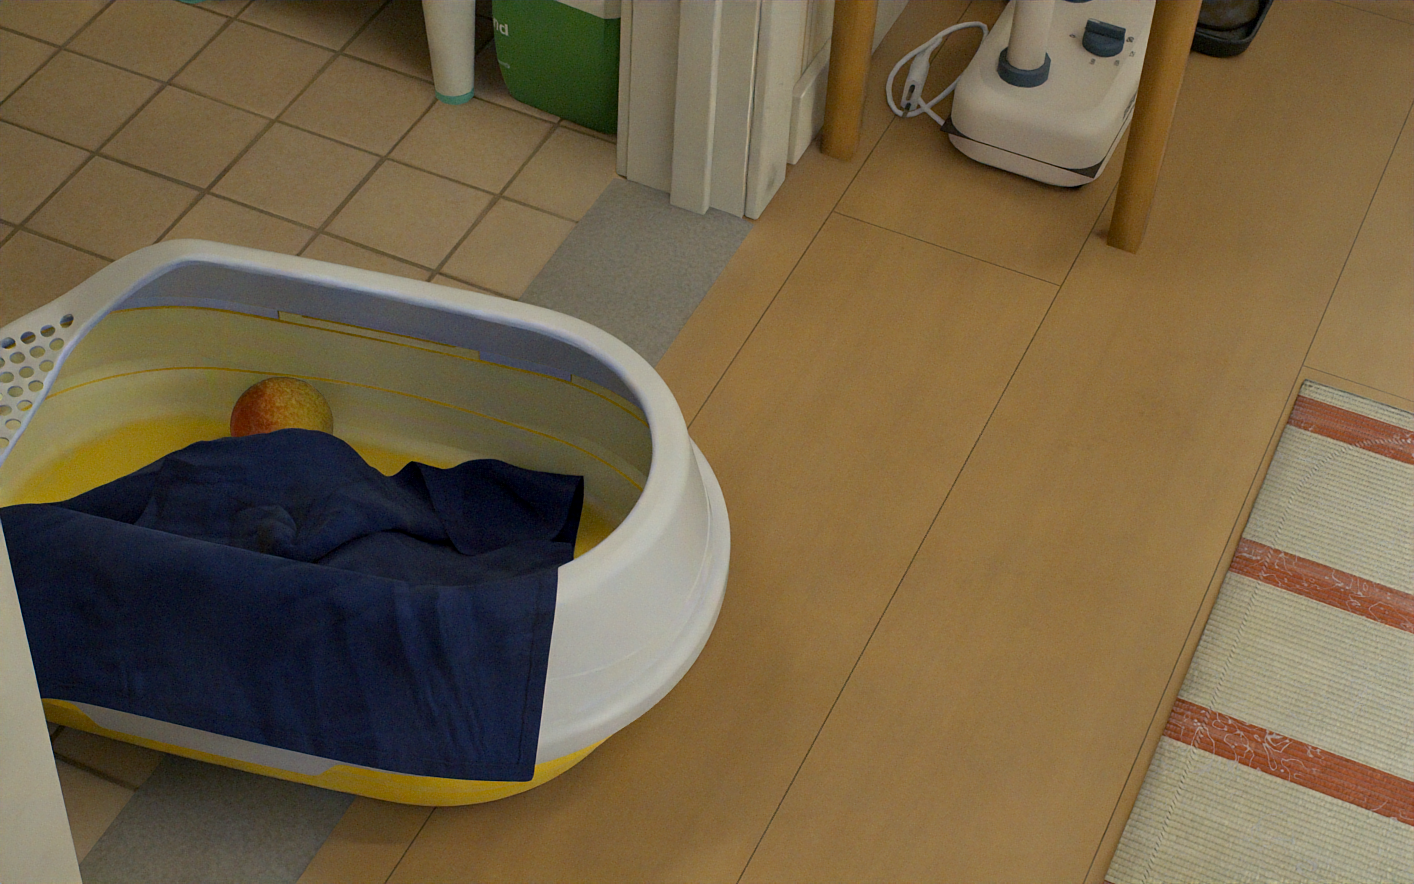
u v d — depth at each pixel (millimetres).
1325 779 1605
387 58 2094
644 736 1608
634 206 1970
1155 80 1849
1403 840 1574
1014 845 1563
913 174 2021
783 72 1899
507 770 1470
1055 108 1974
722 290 1912
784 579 1708
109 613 1473
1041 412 1835
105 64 2072
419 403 1743
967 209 1994
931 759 1607
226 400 1779
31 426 1734
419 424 1753
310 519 1627
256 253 1641
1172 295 1933
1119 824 1578
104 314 1676
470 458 1756
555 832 1552
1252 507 1778
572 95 2013
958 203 1998
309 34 2112
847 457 1793
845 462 1789
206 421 1781
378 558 1604
